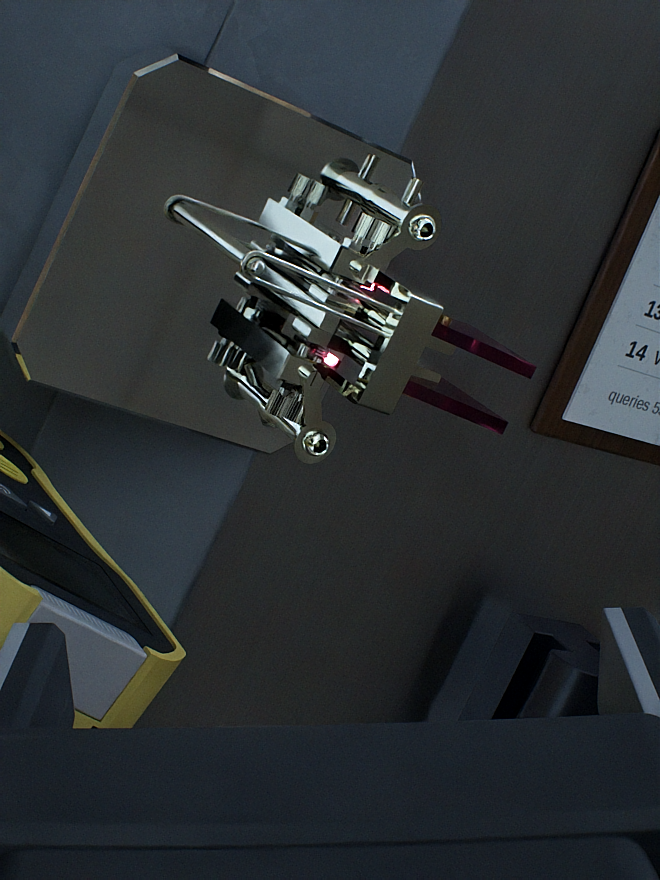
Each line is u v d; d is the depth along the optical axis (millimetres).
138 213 428
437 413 525
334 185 453
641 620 271
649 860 194
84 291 430
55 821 196
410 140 478
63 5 411
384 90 466
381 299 497
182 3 426
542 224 514
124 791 202
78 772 206
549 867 188
